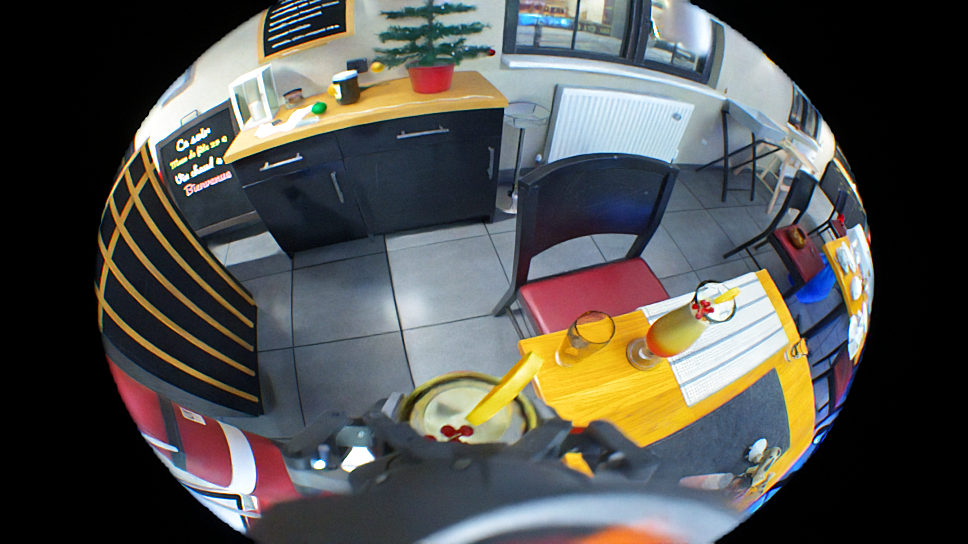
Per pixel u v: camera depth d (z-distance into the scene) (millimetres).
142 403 123
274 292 1451
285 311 1397
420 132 1066
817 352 1269
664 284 1545
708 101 1507
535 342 581
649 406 510
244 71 804
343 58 989
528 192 704
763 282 672
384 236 1659
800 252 1141
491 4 863
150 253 587
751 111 1501
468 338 1368
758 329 591
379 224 1501
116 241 371
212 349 869
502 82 1323
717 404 500
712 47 1032
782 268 1656
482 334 1380
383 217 1467
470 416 172
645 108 1469
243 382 1026
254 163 976
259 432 1049
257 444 253
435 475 65
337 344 1324
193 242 863
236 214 1400
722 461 418
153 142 779
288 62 888
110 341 276
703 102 1519
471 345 1351
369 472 93
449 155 1241
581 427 155
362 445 140
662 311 617
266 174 1046
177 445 135
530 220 777
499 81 1315
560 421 152
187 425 175
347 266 1549
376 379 1249
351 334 1354
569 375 547
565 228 919
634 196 873
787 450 383
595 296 960
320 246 1608
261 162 987
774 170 2316
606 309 938
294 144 977
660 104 1442
